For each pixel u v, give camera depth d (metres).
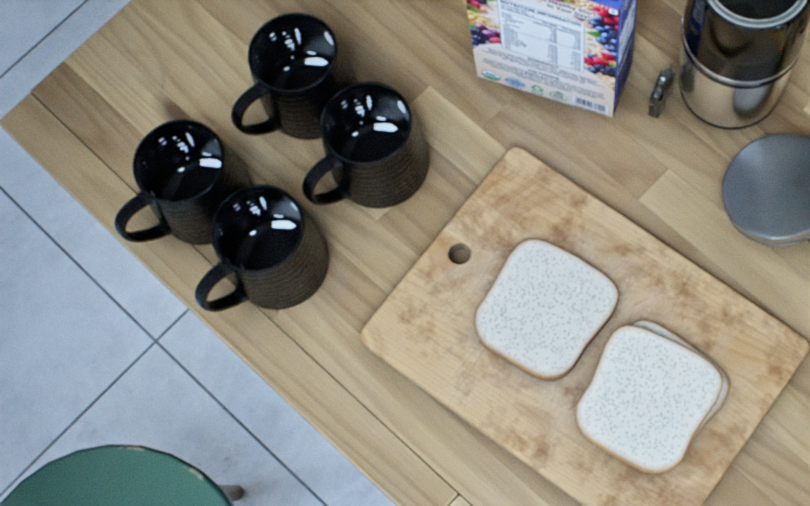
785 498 1.096
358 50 1.225
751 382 1.108
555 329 1.108
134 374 2.062
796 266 1.161
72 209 2.150
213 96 1.210
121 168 1.186
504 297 1.117
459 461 1.104
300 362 1.130
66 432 2.031
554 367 1.098
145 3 1.241
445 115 1.205
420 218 1.172
